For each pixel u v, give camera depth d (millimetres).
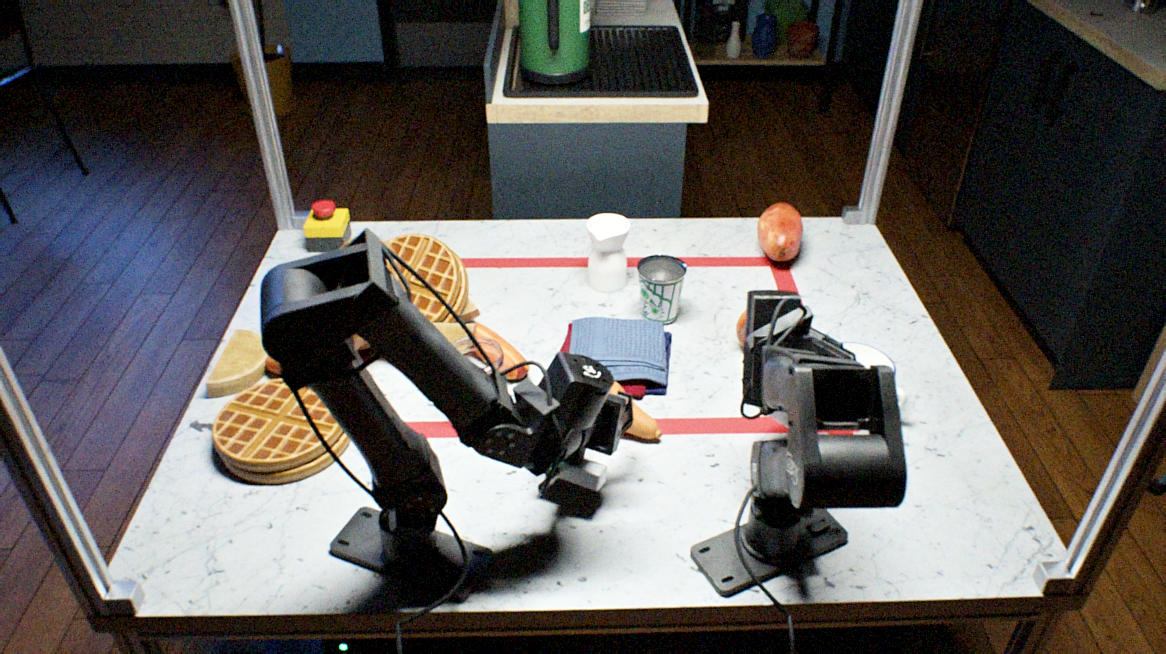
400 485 939
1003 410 2409
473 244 1641
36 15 4170
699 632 1570
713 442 1214
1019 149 2624
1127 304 2308
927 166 3313
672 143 1800
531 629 1029
